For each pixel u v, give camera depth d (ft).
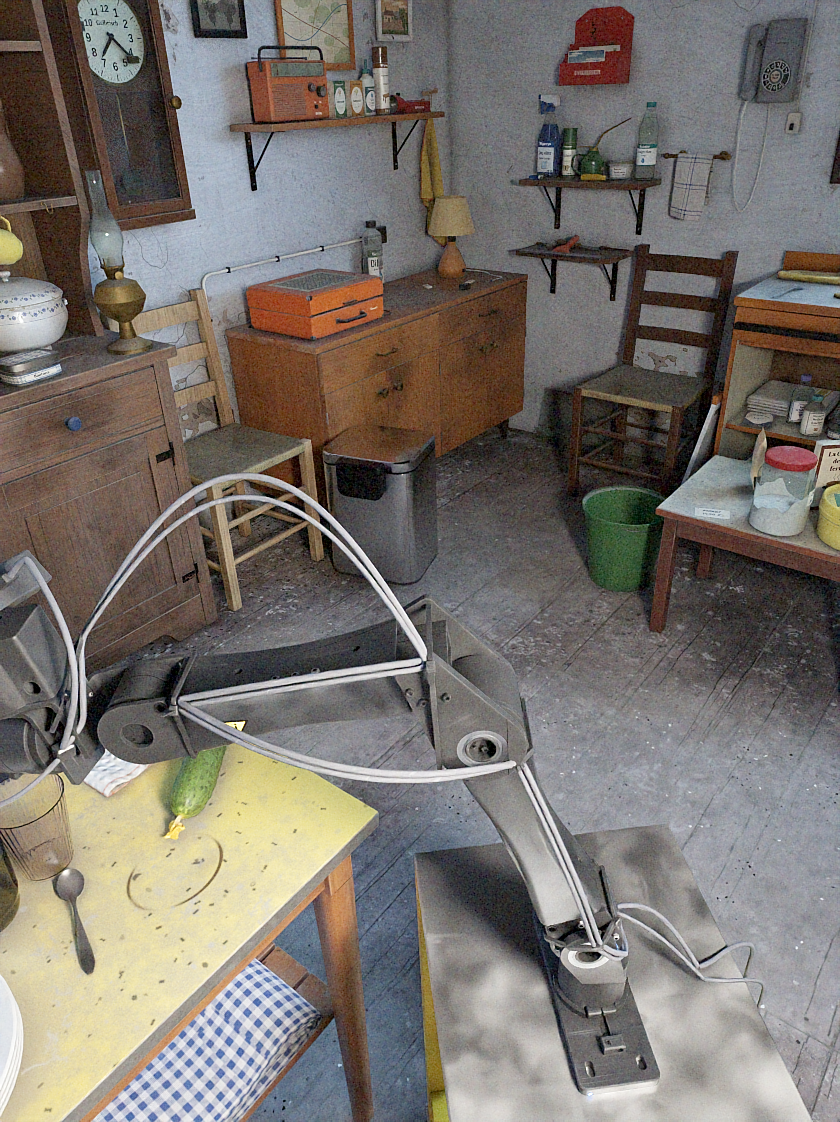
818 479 7.011
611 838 3.124
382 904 5.441
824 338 7.794
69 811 3.223
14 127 6.719
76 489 6.735
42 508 6.543
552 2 9.748
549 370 11.939
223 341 9.256
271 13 8.505
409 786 6.351
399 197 10.865
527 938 2.771
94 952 2.687
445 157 11.370
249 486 10.233
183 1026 2.756
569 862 2.054
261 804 3.221
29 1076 2.353
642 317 10.722
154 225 7.720
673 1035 2.474
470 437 11.271
